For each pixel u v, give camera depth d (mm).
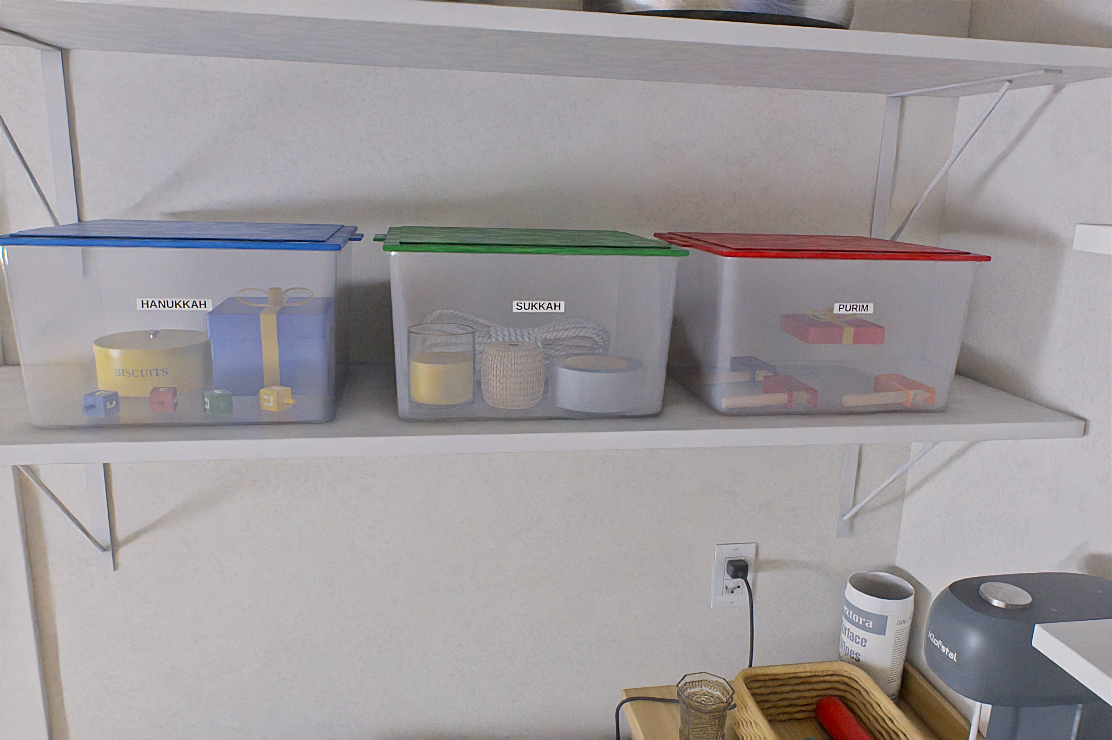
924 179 1310
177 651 1279
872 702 1294
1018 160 1164
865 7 1230
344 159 1154
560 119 1192
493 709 1400
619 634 1408
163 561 1242
